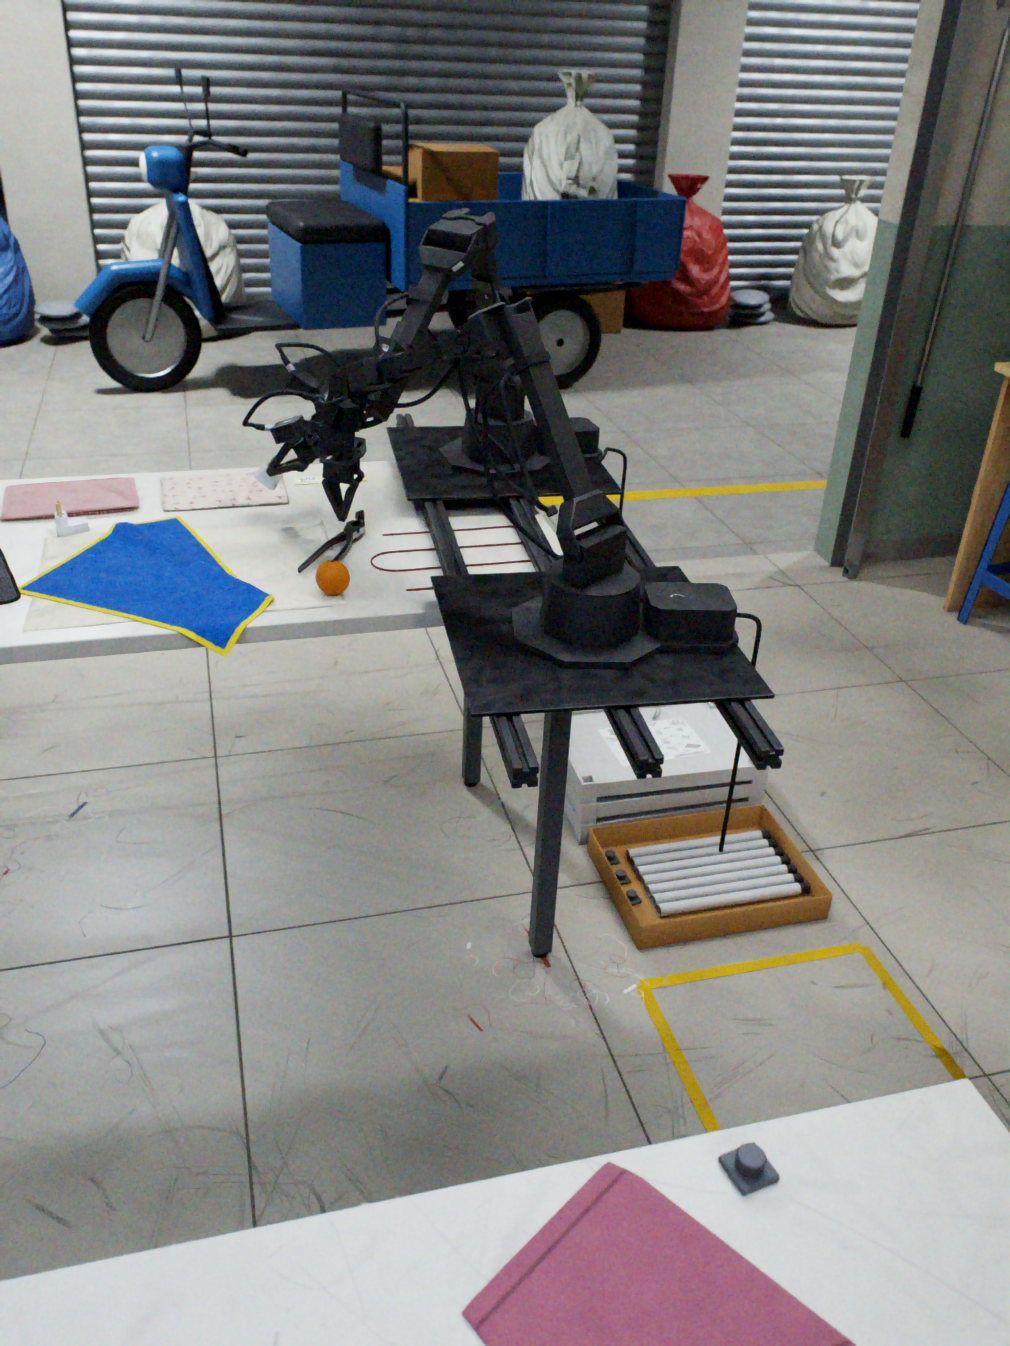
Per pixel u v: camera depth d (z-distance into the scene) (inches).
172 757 102.47
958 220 124.85
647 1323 29.26
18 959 80.18
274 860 90.69
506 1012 77.73
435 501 75.69
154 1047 73.93
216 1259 30.48
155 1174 65.94
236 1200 64.72
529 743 50.68
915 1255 31.39
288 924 84.42
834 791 102.00
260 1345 28.56
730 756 96.28
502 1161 67.58
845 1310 29.95
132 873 88.58
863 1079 74.02
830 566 145.20
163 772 100.39
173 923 83.95
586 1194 32.36
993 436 124.18
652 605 57.99
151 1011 76.55
